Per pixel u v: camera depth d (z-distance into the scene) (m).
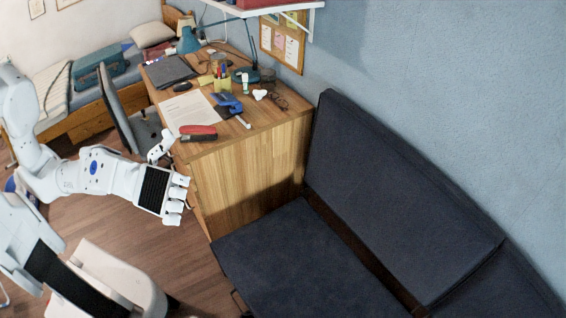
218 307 1.269
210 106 1.196
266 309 0.894
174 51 1.591
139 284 0.962
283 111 1.177
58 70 2.138
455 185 0.734
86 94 1.917
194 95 1.261
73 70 1.805
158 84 1.299
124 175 0.448
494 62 0.486
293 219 1.173
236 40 1.619
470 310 0.621
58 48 2.296
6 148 2.049
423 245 0.763
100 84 1.122
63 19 2.126
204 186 1.114
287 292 0.944
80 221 1.548
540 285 0.423
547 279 0.445
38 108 0.452
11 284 1.041
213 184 1.138
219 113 1.154
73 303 0.588
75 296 0.603
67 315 0.774
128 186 0.448
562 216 0.397
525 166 0.494
